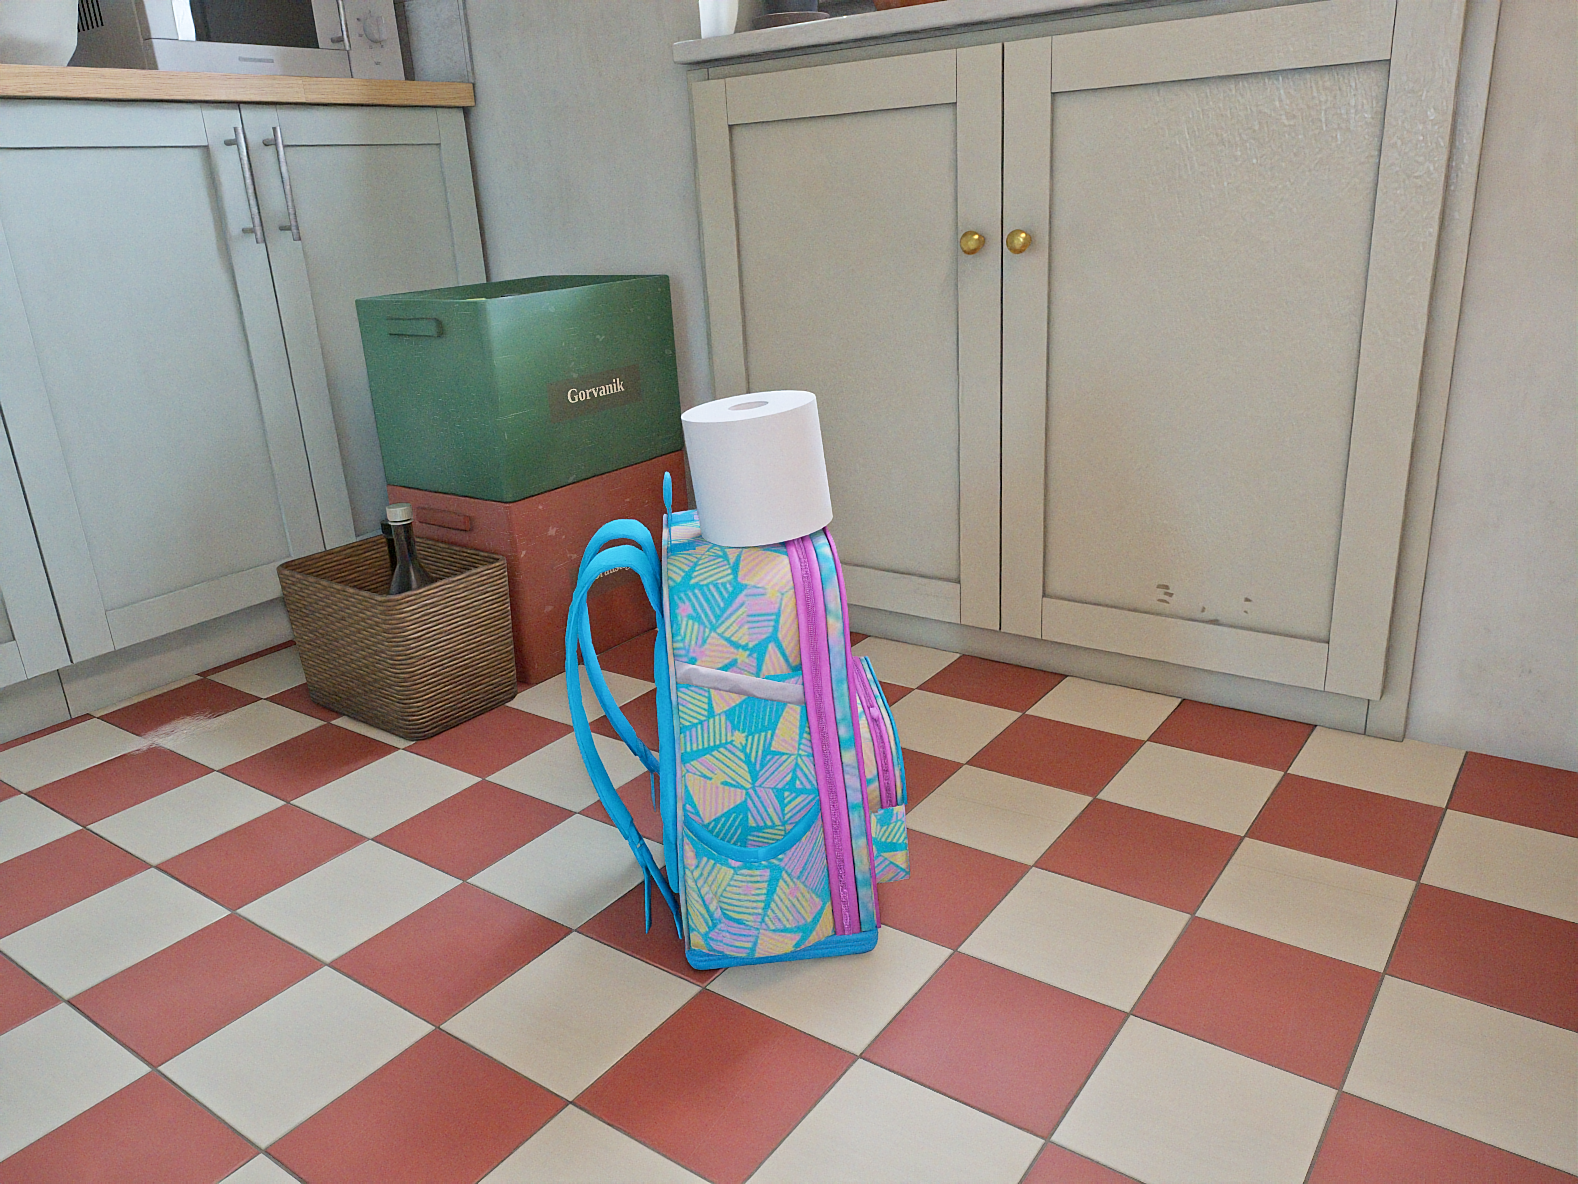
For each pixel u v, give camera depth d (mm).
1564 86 1201
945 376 1685
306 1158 928
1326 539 1443
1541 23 1197
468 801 1469
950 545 1766
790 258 1780
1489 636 1397
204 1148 944
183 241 1761
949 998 1066
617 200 1987
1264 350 1420
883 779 1089
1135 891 1207
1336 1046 981
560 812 1430
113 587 1755
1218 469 1495
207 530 1858
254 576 1926
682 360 2009
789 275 1791
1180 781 1417
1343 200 1322
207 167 1773
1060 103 1474
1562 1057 955
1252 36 1319
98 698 1813
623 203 1981
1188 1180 860
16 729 1725
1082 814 1357
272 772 1576
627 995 1095
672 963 1137
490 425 1678
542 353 1715
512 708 1732
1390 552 1397
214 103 1759
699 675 1006
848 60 1641
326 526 2019
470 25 2064
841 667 1018
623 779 1501
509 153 2102
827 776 1052
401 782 1527
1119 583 1623
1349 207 1320
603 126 1957
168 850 1395
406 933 1208
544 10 1956
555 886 1276
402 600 1564
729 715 1022
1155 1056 982
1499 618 1385
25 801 1535
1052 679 1722
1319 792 1374
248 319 1852
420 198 2079
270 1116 973
